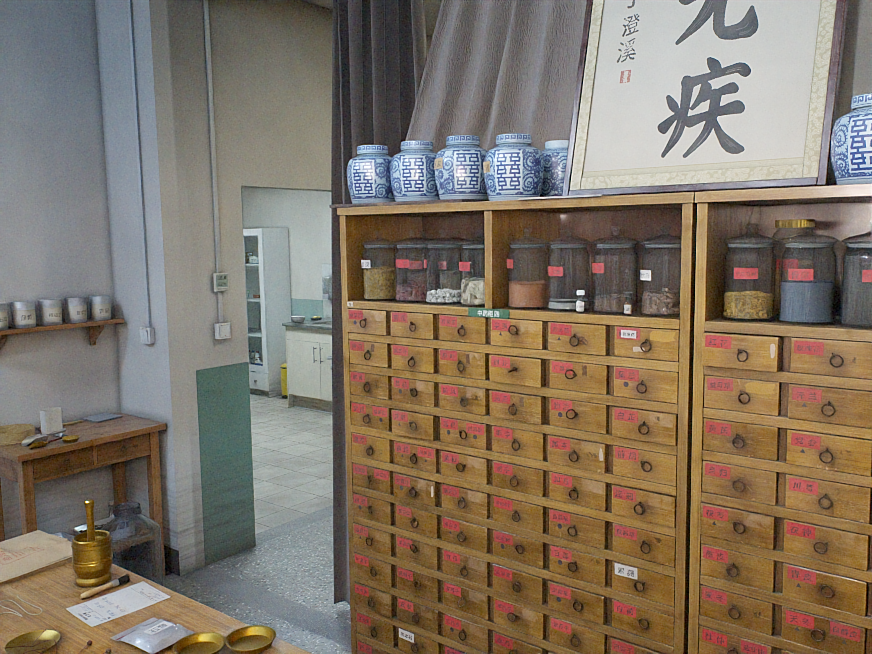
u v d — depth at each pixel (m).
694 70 2.100
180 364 4.253
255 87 4.532
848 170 1.764
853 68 2.108
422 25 3.323
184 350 4.267
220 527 4.519
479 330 2.394
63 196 4.217
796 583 1.896
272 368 9.036
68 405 4.304
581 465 2.215
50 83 4.133
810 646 1.891
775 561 1.935
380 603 2.760
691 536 2.044
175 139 4.152
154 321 4.247
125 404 4.506
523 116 2.894
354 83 3.535
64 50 4.179
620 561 2.177
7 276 4.021
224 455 4.510
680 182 2.074
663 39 2.167
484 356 2.390
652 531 2.116
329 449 6.822
